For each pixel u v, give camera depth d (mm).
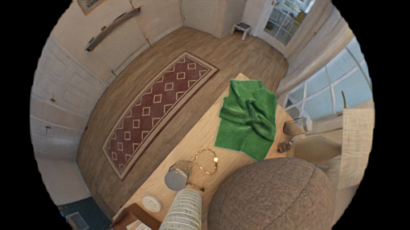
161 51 1414
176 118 1117
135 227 162
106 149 997
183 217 114
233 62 1321
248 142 268
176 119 1114
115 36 765
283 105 917
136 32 1012
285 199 53
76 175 623
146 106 1153
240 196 99
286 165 100
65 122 551
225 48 1406
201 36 1505
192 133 286
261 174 111
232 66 1300
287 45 1191
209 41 1458
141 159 993
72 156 760
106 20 447
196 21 1377
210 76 1245
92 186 768
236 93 281
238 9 1023
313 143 155
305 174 64
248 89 317
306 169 71
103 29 491
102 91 1209
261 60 1356
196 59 1328
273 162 126
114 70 1210
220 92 1192
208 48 1404
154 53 1410
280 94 1152
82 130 1026
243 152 265
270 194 72
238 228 59
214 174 255
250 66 1309
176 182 154
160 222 194
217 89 1203
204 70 1272
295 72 831
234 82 292
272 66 1331
